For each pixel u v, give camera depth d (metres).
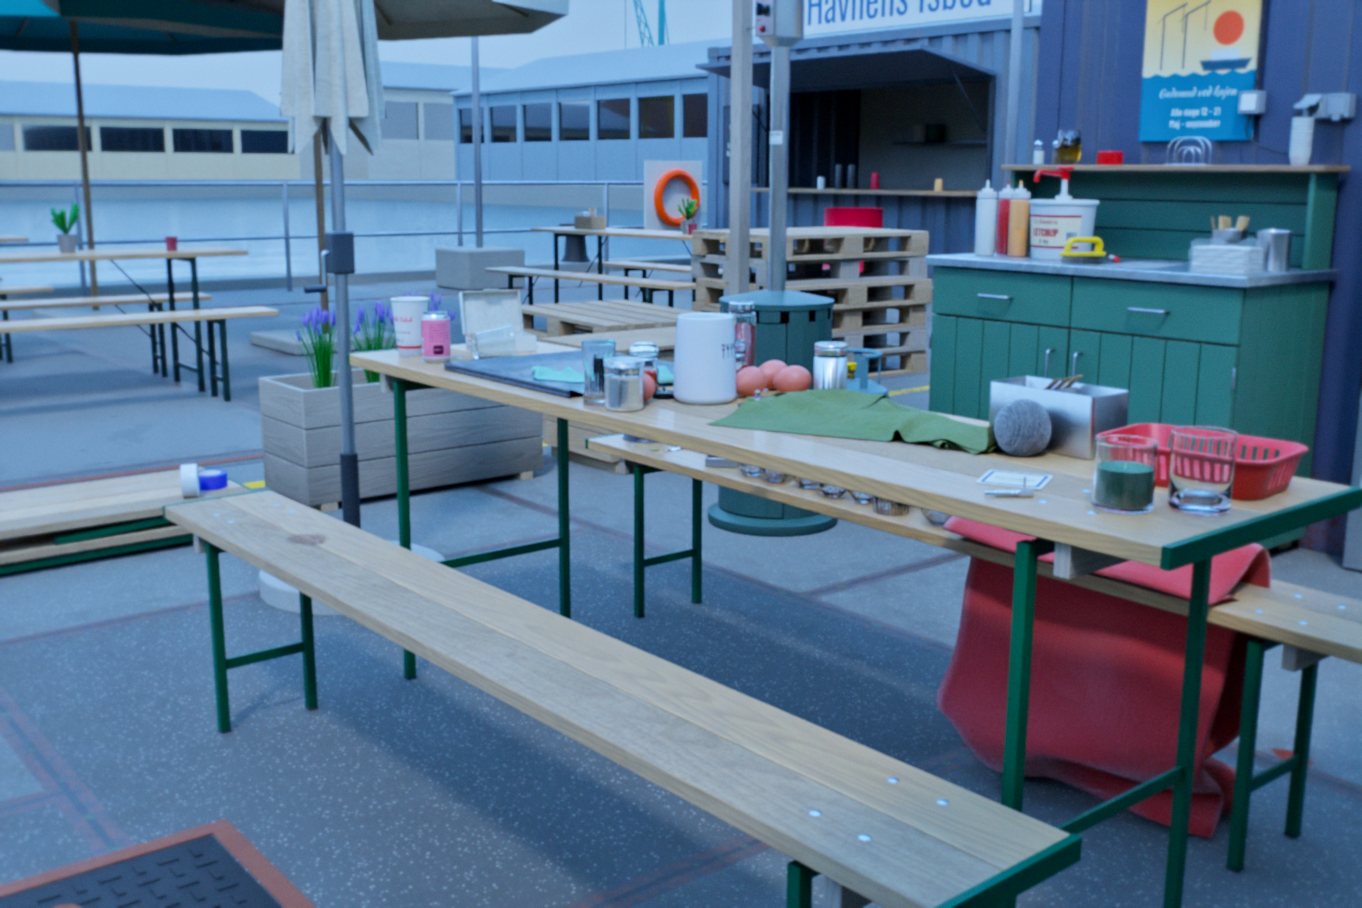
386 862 2.388
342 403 3.859
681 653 3.439
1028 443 2.076
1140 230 4.709
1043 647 2.678
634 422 2.391
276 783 2.693
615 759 1.766
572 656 2.079
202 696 3.137
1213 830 2.487
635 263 11.102
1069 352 4.370
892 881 1.421
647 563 3.704
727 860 2.402
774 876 2.348
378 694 3.157
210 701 3.108
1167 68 4.599
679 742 1.766
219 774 2.732
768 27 4.361
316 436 4.776
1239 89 4.411
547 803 2.616
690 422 2.381
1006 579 2.744
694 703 1.897
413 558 2.600
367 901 2.259
